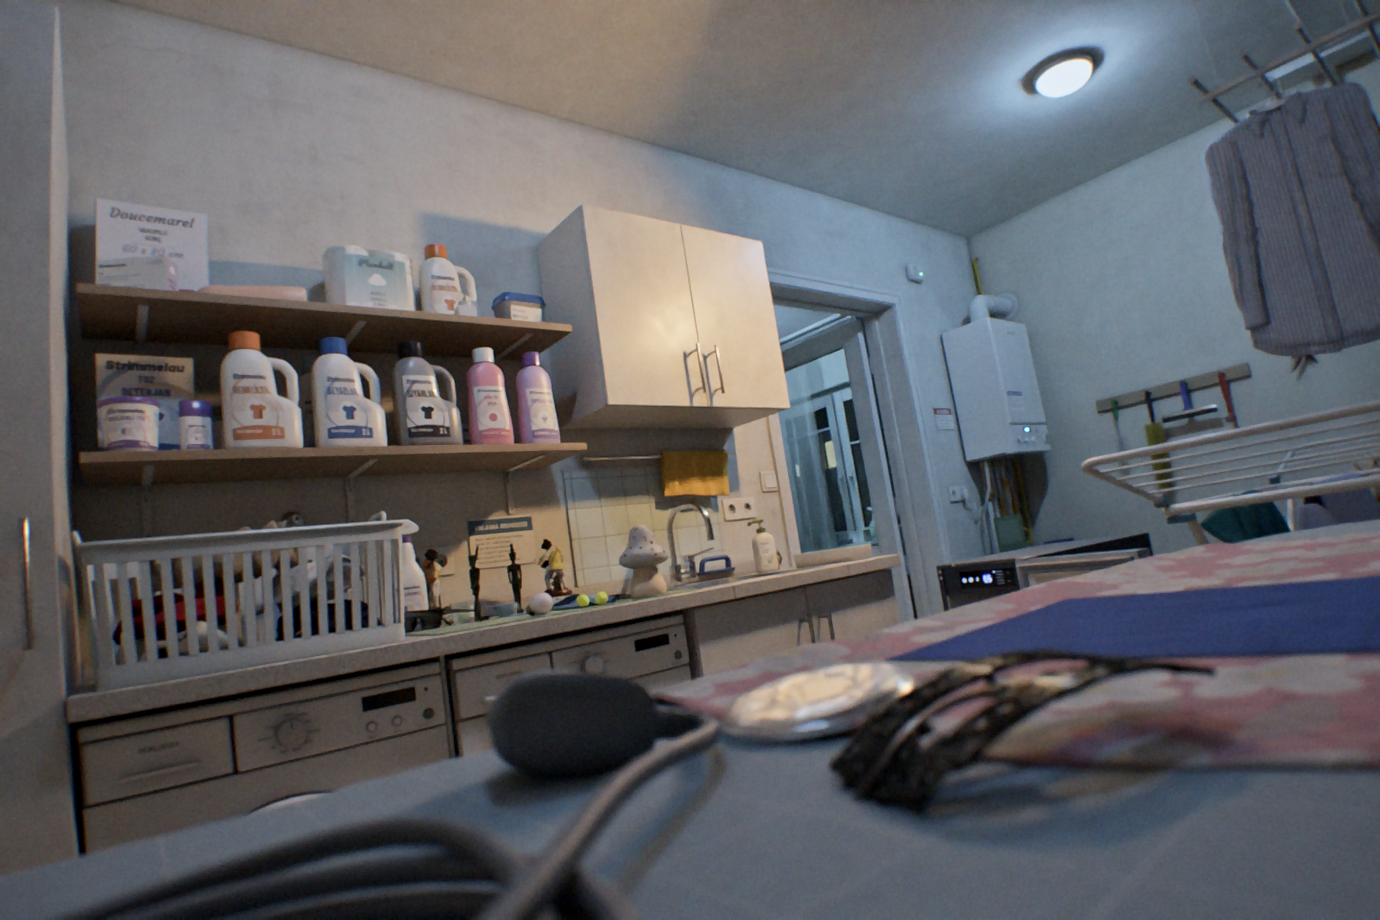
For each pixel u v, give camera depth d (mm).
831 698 284
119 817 1136
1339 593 374
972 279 4416
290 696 1320
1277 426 957
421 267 2171
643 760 195
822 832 179
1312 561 526
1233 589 453
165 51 1934
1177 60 2880
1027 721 244
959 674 232
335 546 1407
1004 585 2138
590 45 2367
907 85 2834
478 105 2523
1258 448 3350
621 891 162
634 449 2651
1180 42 2761
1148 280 3695
